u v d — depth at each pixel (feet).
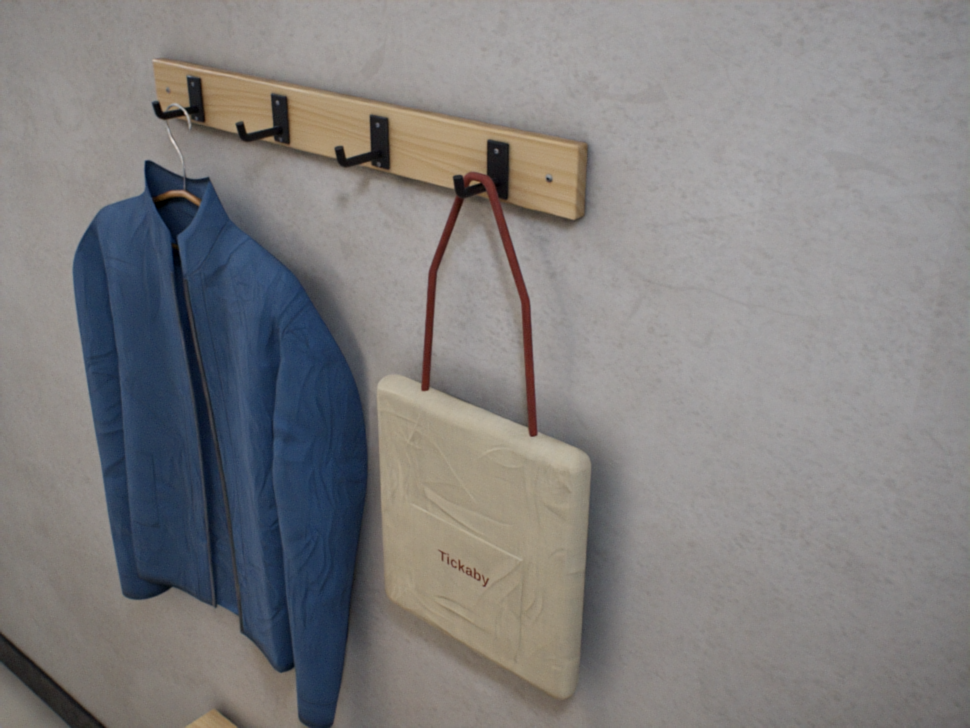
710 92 2.855
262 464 4.415
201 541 5.180
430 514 3.915
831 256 2.779
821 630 3.192
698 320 3.121
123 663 7.045
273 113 4.002
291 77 3.976
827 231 2.763
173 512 5.238
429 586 4.066
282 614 4.711
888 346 2.755
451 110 3.497
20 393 6.705
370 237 3.976
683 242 3.067
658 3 2.871
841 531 3.032
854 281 2.759
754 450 3.140
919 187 2.570
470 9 3.306
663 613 3.605
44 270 5.902
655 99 2.974
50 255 5.792
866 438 2.884
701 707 3.631
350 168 3.923
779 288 2.910
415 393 3.797
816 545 3.104
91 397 5.265
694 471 3.316
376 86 3.692
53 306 5.976
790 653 3.299
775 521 3.173
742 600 3.357
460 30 3.360
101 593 6.899
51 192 5.545
